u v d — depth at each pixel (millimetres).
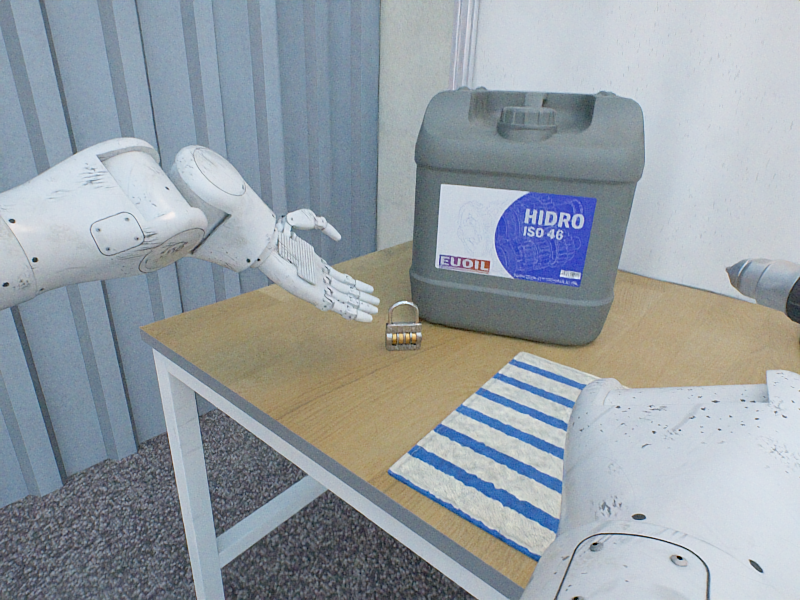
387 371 683
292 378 660
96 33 1193
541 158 658
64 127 1172
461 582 461
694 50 902
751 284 468
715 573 130
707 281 999
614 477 183
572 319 729
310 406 605
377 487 489
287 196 1729
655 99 966
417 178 750
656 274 1049
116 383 1443
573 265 700
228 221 505
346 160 1879
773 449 177
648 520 151
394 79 1833
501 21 1108
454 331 800
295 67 1608
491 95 867
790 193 869
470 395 638
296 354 717
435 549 472
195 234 459
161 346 740
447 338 777
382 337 773
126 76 1236
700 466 174
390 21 1775
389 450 538
